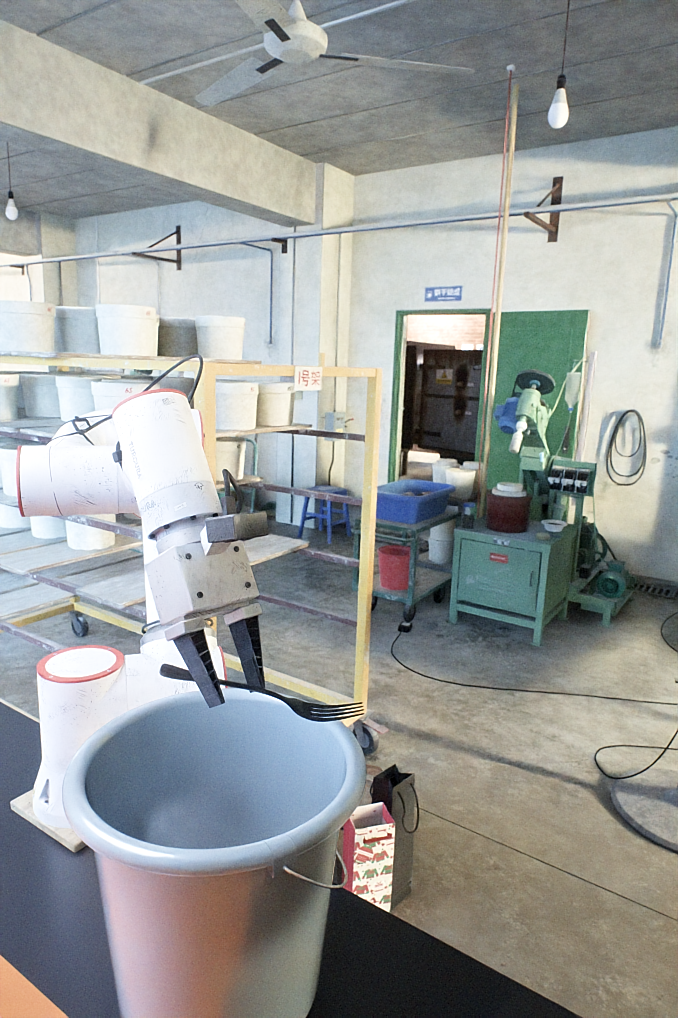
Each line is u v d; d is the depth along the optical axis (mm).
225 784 790
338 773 692
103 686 911
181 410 675
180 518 634
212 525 610
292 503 6469
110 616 3513
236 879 545
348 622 2638
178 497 639
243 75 2689
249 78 2705
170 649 966
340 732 703
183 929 556
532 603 3792
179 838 777
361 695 2647
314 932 629
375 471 2478
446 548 4640
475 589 3980
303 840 545
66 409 2438
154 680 940
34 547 2586
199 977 571
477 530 3963
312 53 2446
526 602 3811
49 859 876
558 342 5188
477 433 5735
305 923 608
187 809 779
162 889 547
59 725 902
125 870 558
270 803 785
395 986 712
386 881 1801
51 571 3057
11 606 2614
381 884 1797
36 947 745
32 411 2594
